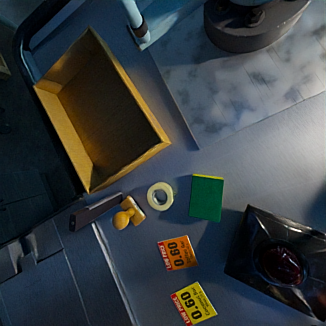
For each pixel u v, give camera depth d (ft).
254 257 0.847
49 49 1.460
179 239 1.077
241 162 0.972
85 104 1.318
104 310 1.222
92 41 1.178
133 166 1.074
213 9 0.858
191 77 1.037
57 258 1.370
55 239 1.380
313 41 0.850
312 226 0.870
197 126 1.023
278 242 0.823
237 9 0.810
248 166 0.960
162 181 1.123
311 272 0.797
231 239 0.986
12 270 1.528
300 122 0.886
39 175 4.893
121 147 1.211
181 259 1.072
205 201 0.960
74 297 1.309
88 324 1.264
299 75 0.865
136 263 1.180
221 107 0.980
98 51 1.273
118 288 1.190
